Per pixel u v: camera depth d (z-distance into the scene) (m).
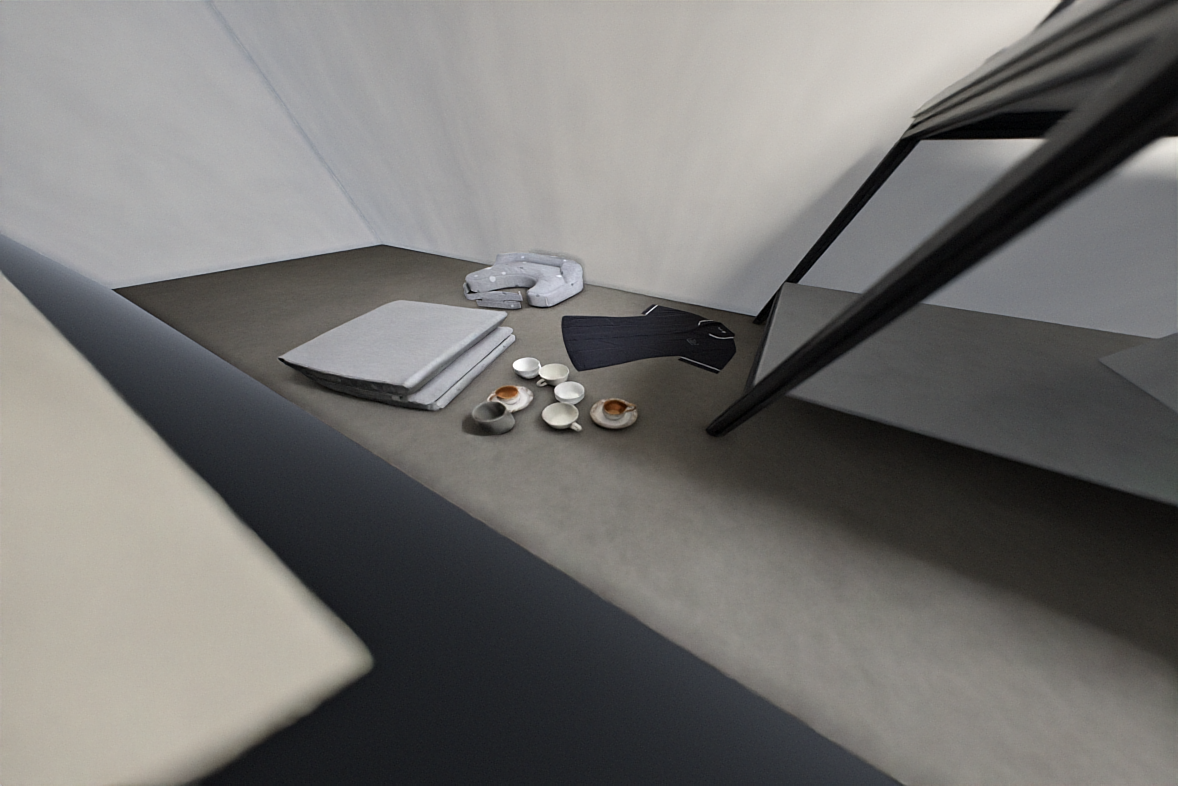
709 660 0.349
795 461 0.592
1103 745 0.303
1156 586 0.424
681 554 0.444
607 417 0.651
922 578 0.425
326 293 1.279
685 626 0.374
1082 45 0.216
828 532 0.477
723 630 0.372
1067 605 0.402
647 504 0.509
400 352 0.651
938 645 0.365
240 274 1.461
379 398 0.703
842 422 0.688
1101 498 0.539
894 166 0.629
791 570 0.430
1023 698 0.329
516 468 0.564
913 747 0.299
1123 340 0.646
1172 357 0.484
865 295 0.289
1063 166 0.168
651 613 0.385
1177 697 0.333
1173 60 0.132
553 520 0.483
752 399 0.473
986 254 0.212
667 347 0.954
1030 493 0.544
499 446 0.607
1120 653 0.363
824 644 0.363
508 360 0.874
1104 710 0.323
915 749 0.298
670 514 0.495
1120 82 0.151
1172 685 0.340
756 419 0.690
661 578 0.418
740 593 0.405
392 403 0.687
